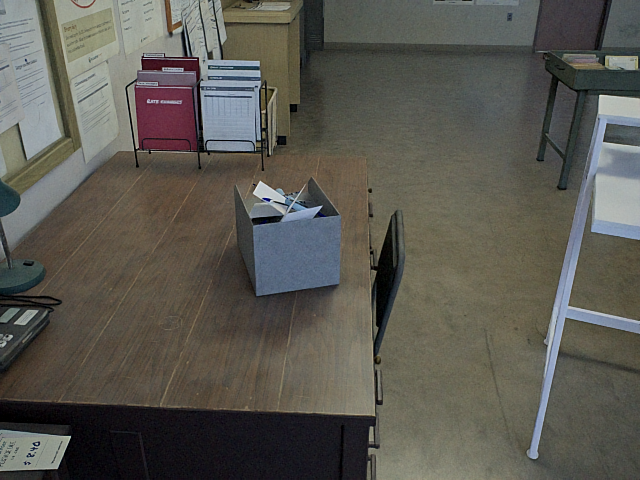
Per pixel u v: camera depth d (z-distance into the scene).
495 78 7.473
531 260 3.416
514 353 2.673
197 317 1.559
